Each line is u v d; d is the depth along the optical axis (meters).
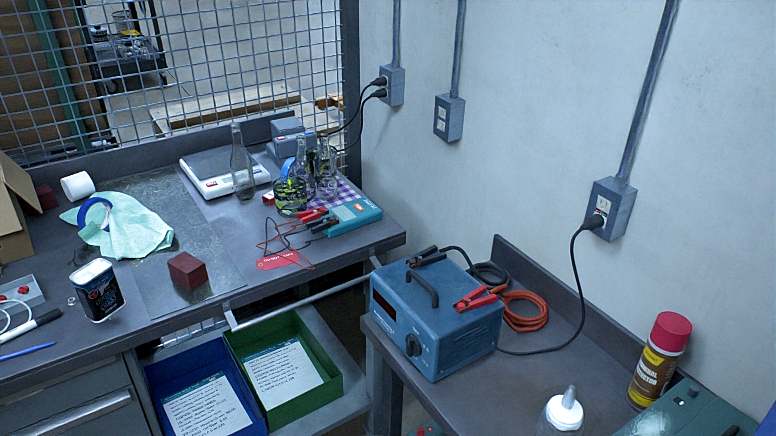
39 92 1.584
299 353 2.025
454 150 1.639
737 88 0.914
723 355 1.080
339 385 1.836
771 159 0.902
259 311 2.297
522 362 1.274
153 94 4.588
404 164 1.913
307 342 2.048
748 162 0.934
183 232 1.427
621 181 1.135
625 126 1.117
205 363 1.970
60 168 1.562
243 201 1.559
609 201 1.141
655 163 1.084
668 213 1.092
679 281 1.116
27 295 1.221
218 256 1.345
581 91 1.185
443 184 1.742
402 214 2.031
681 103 1.003
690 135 1.007
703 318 1.094
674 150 1.042
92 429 1.257
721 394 1.110
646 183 1.115
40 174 1.541
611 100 1.127
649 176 1.104
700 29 0.937
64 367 1.094
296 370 1.960
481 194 1.590
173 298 1.219
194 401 1.846
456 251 1.792
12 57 1.509
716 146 0.972
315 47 5.707
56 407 1.177
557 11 1.177
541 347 1.313
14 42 1.496
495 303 1.220
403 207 2.009
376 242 1.408
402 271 1.308
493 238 1.546
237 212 1.512
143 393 1.310
